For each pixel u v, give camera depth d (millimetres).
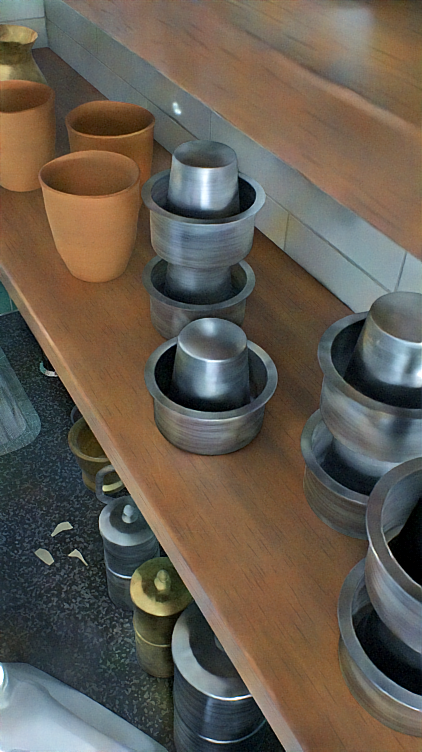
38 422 1143
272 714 379
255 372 520
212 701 630
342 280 630
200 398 475
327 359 394
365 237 584
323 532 450
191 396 477
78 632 883
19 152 717
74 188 640
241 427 482
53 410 1166
